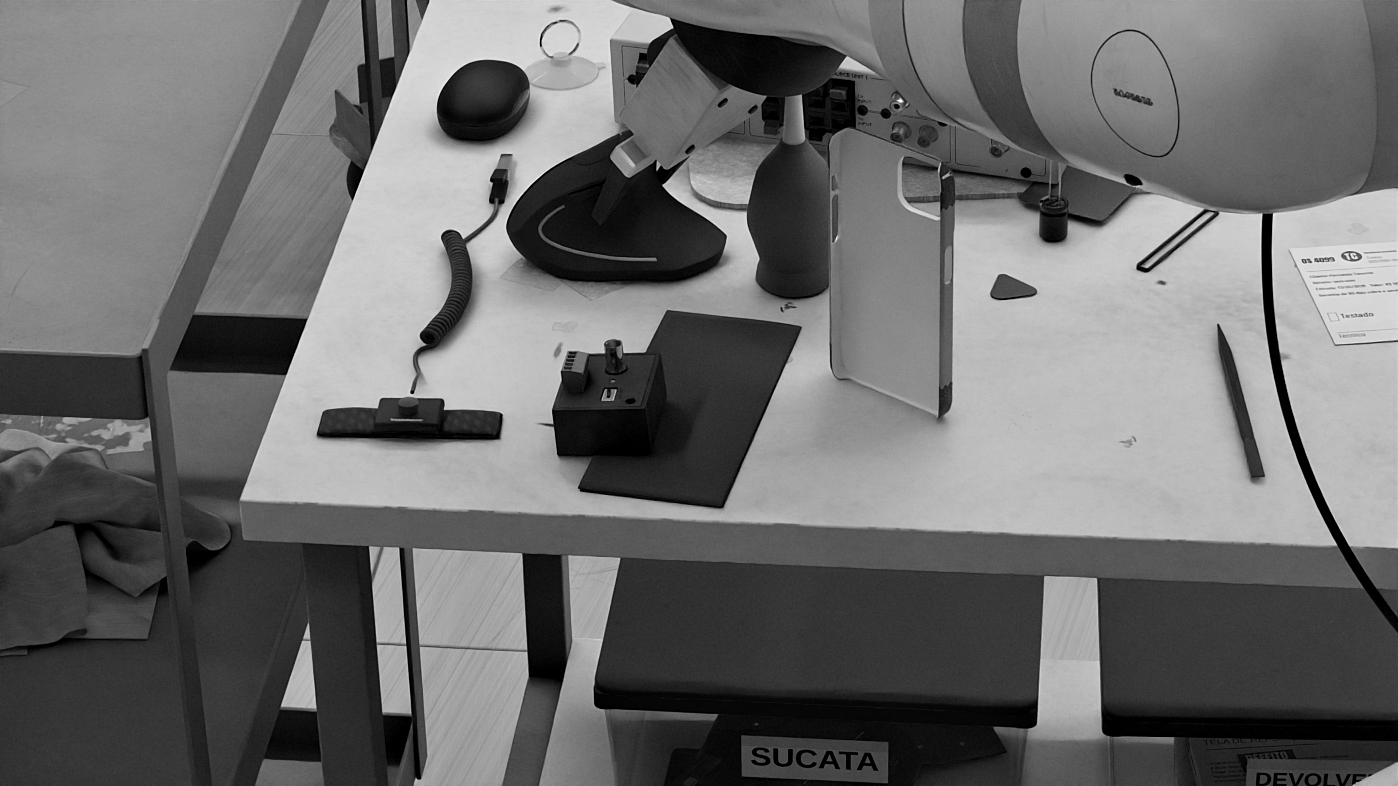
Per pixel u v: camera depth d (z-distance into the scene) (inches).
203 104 87.84
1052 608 125.19
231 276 145.36
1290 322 79.01
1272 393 76.59
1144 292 80.20
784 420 76.06
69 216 83.29
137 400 75.80
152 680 90.98
